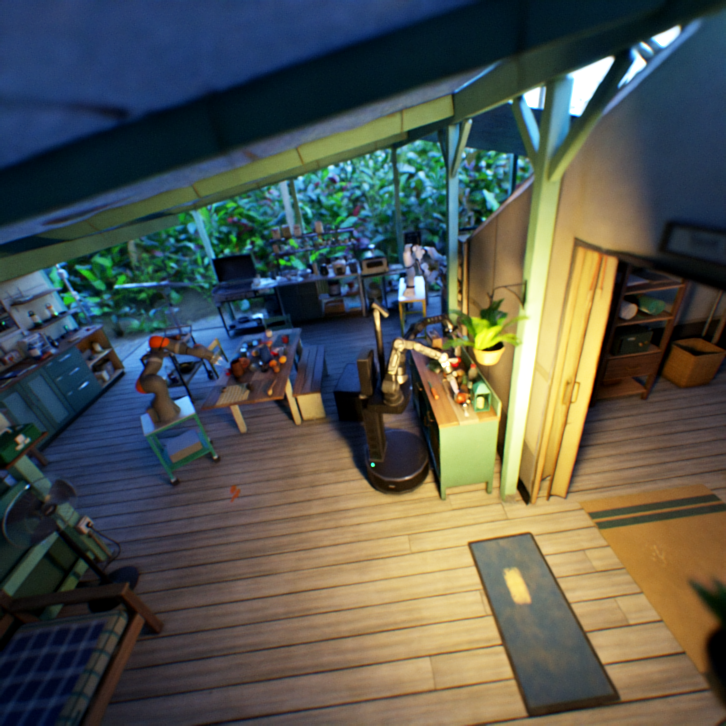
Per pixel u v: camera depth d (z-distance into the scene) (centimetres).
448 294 339.0
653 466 280.3
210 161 161.6
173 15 42.2
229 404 311.2
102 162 94.0
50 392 417.0
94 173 95.1
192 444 329.8
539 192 157.5
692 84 101.1
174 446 330.3
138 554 268.2
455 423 234.6
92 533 254.4
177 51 51.9
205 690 190.0
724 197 97.2
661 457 287.0
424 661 189.3
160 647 210.9
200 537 274.6
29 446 203.2
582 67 121.5
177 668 200.4
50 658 178.1
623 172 130.0
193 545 269.1
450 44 87.2
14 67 38.3
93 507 315.9
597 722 161.7
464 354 294.8
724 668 71.3
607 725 160.5
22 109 54.0
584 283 184.3
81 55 41.5
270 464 336.0
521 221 214.3
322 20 55.5
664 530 234.3
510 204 224.6
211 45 54.9
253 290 594.7
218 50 57.6
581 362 201.2
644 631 188.9
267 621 217.0
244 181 264.9
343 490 297.7
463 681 180.1
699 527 233.2
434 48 87.4
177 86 66.5
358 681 185.3
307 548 255.3
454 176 283.1
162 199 266.7
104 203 181.2
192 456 329.3
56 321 462.4
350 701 178.7
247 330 654.1
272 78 87.9
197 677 195.6
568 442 232.5
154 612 229.2
